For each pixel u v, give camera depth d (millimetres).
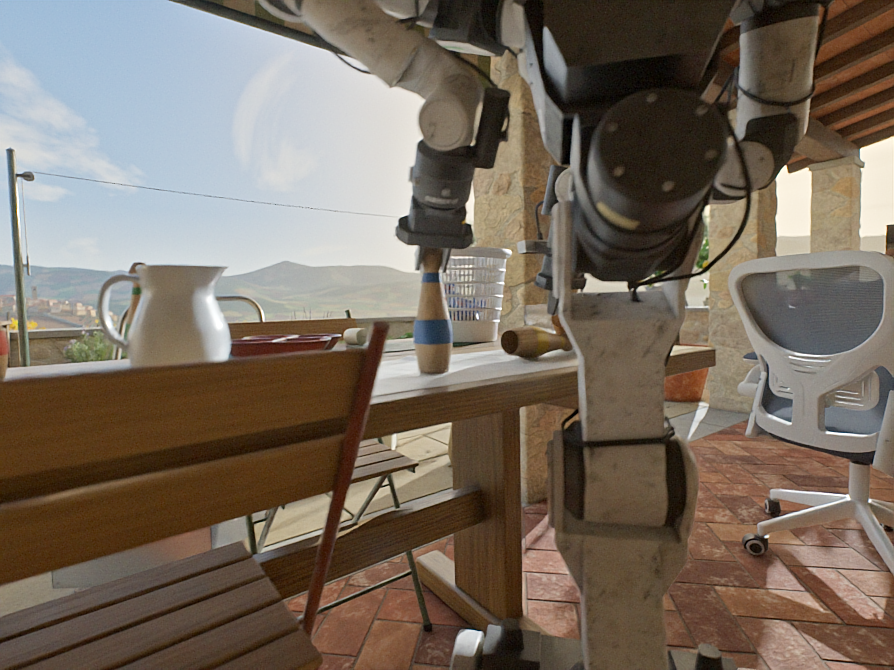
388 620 1282
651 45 493
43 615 623
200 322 584
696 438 2868
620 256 535
